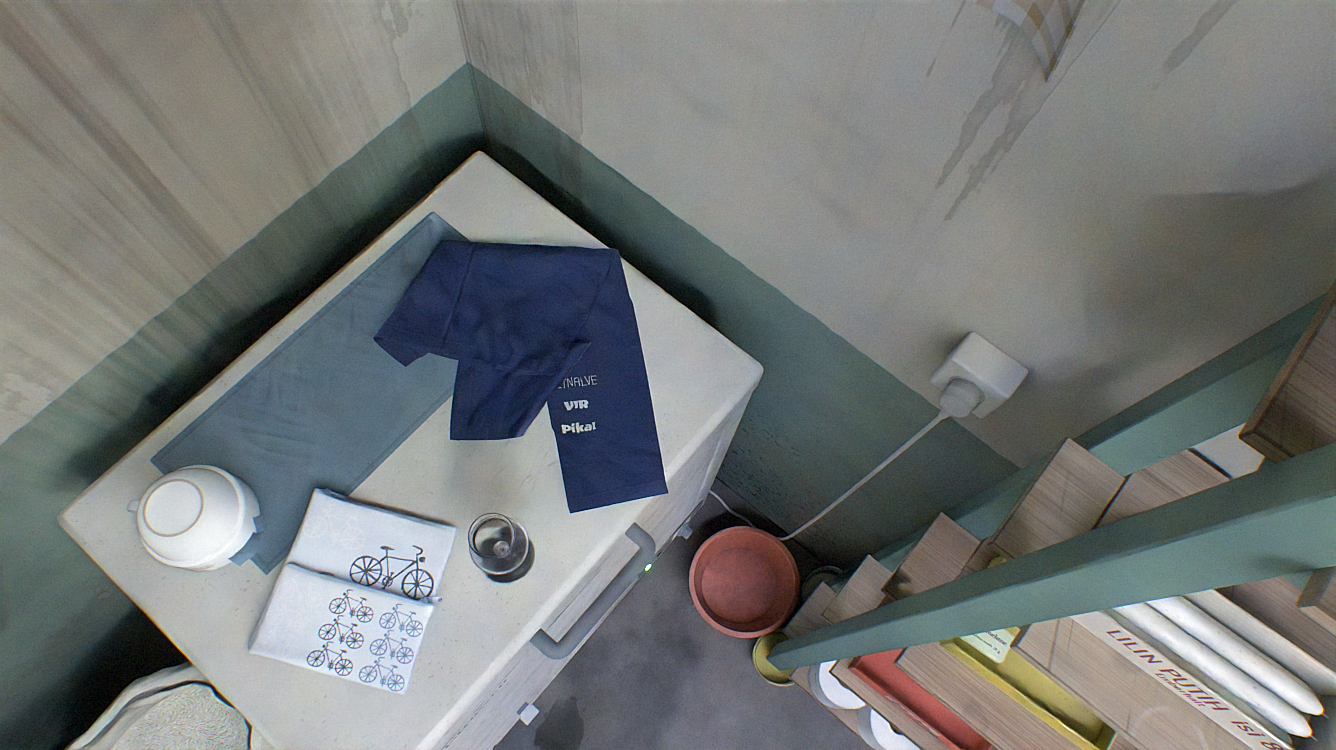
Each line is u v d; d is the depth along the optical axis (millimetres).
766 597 1824
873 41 678
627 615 1804
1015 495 908
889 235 848
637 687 1752
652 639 1788
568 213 1364
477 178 1190
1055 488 744
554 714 1728
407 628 950
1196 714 679
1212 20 495
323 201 1151
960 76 646
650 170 1078
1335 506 369
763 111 837
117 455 1155
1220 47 503
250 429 1046
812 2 690
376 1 994
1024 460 990
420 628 950
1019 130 646
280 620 951
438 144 1274
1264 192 551
